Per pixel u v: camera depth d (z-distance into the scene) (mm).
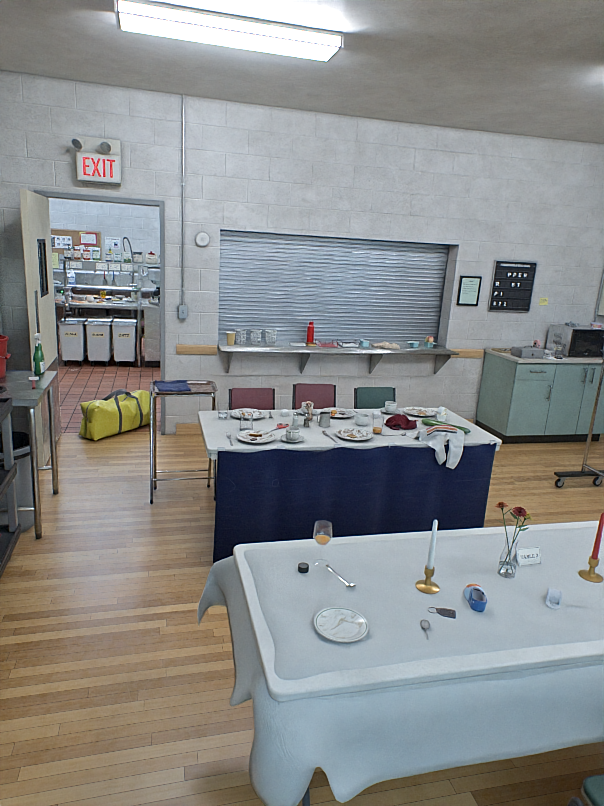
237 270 5569
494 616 1822
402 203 5564
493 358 6040
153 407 3963
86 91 4704
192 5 3035
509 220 5876
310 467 3285
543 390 5799
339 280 5838
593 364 5859
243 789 2024
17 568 3249
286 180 5251
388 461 3418
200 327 5410
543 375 5752
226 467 3169
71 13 3268
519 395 5747
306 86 4383
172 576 3250
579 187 5965
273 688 1475
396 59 3666
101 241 10893
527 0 2762
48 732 2209
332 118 5208
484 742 1653
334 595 1879
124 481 4472
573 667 1687
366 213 5505
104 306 8041
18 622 2807
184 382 4215
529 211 5903
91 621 2839
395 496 3496
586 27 3043
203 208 5143
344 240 5739
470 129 5530
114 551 3474
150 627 2818
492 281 5985
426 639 1683
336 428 3637
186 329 5384
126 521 3846
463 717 1603
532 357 5725
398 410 4082
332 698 1506
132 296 8775
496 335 6188
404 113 5041
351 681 1514
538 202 5900
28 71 4510
